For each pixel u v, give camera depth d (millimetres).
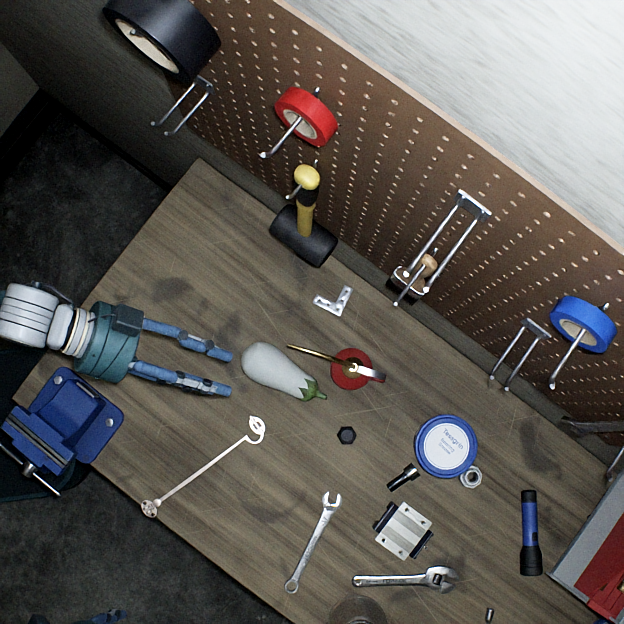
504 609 1349
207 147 1320
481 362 1358
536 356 950
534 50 424
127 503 2235
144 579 2211
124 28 704
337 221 1048
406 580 1346
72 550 2220
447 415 1296
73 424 1306
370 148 696
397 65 562
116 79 1316
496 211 622
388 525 1330
